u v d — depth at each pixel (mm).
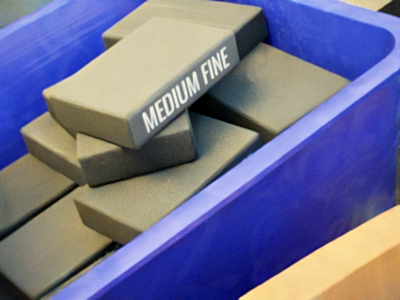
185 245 397
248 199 416
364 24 493
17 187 576
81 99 456
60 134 574
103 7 643
